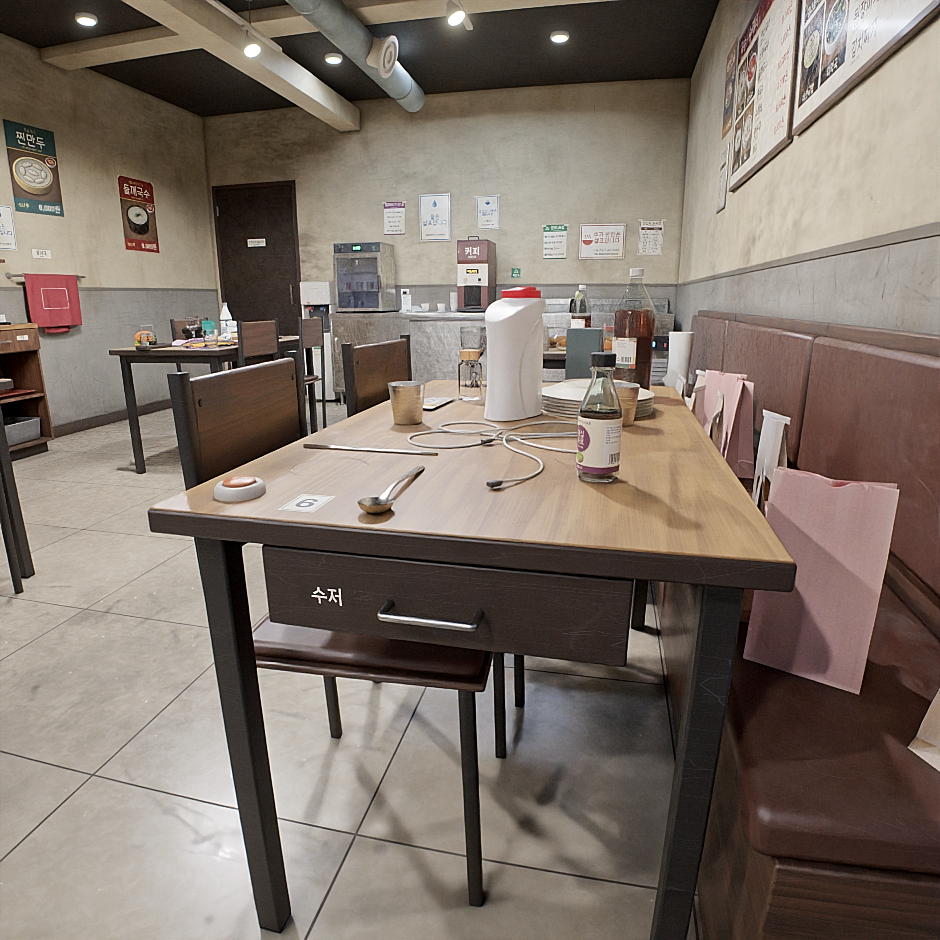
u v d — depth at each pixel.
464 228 5.558
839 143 1.580
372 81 4.968
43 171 4.149
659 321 4.795
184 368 5.833
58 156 4.261
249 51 3.503
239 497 0.719
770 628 0.837
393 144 5.493
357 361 1.370
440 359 5.409
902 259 1.210
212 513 0.679
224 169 5.899
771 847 0.600
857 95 1.457
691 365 3.605
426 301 5.812
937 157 1.078
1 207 3.863
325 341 5.713
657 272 5.298
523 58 4.497
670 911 0.722
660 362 4.891
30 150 4.029
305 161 5.707
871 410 1.138
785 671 0.829
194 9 3.205
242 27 3.468
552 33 4.031
